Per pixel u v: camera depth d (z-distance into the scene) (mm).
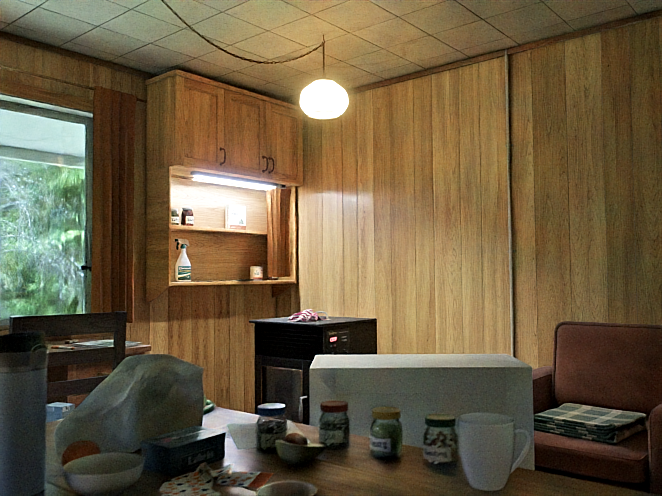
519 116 3458
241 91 4029
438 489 971
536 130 3393
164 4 2897
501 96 3531
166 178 3690
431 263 3797
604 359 2812
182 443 1063
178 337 3972
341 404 1206
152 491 970
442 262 3747
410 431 2109
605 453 2274
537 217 3376
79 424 1205
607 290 3131
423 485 989
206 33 3246
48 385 2195
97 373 2873
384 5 2929
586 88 3226
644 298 3019
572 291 3243
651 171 3015
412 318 3874
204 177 3913
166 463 1043
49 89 3383
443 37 3330
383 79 4030
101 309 3485
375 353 3755
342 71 3868
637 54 3071
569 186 3268
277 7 2939
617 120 3123
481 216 3592
